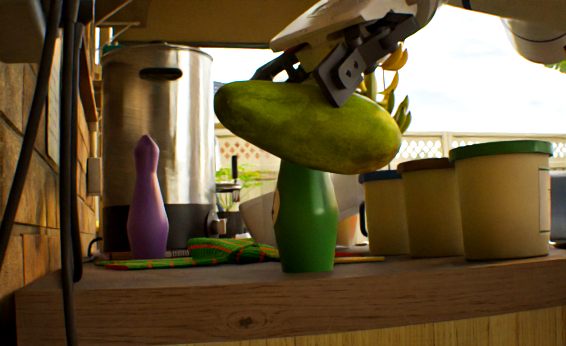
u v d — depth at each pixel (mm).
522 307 506
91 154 1919
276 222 555
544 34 632
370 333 471
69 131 383
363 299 472
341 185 1103
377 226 825
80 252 454
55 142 898
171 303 437
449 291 490
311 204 542
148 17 2503
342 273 518
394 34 451
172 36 2520
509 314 502
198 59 1243
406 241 807
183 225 1185
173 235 1173
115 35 2341
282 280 469
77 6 390
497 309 500
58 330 416
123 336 427
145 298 433
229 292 448
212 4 2573
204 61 1260
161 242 889
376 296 475
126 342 427
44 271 757
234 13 2593
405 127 2262
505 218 569
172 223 1175
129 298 431
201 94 1243
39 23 391
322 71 431
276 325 454
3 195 487
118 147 1193
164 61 1198
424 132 5430
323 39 499
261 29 2615
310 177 549
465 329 491
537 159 573
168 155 1184
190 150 1209
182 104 1206
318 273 532
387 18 480
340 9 486
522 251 566
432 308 485
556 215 2215
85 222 1732
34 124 338
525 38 661
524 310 506
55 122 898
